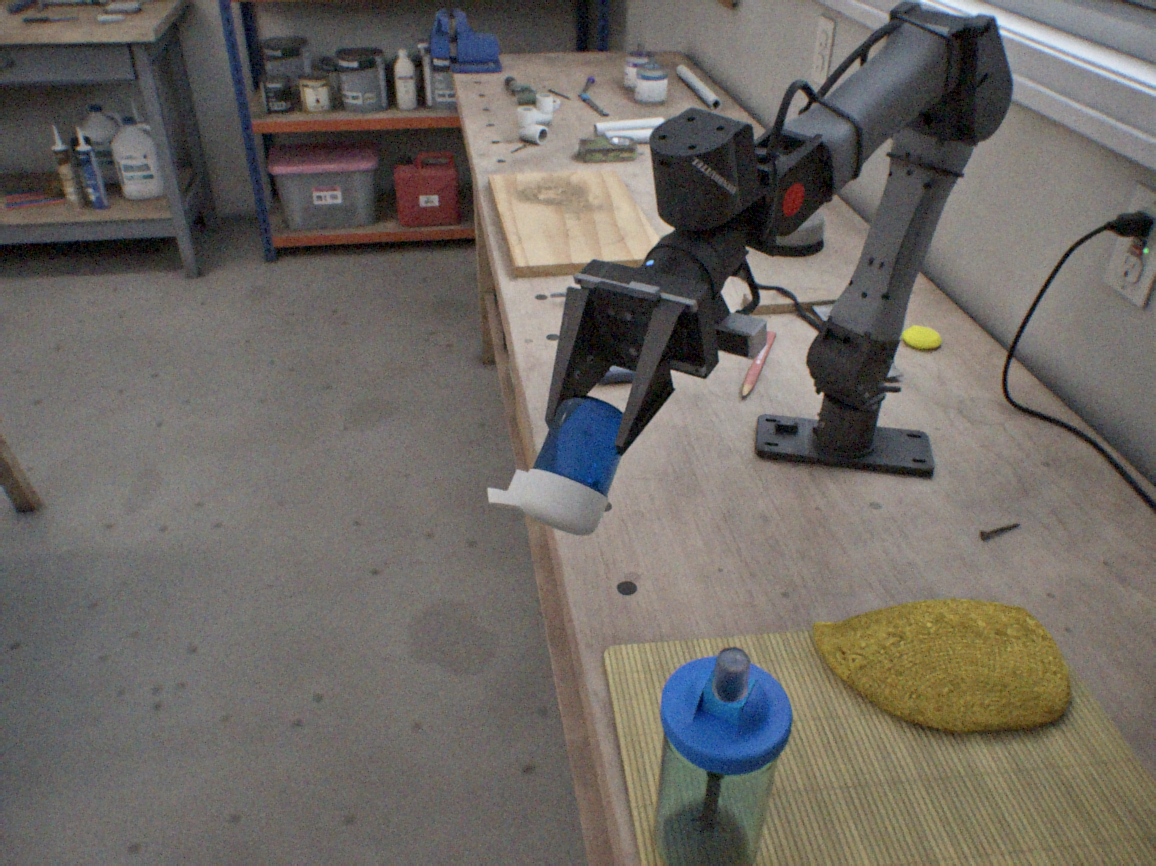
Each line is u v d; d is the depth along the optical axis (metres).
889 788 0.682
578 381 0.685
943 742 0.716
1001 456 1.035
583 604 0.836
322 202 3.550
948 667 0.759
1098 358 1.095
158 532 2.288
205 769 1.741
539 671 1.947
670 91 2.275
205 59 3.590
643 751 0.705
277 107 3.339
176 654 1.969
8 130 3.617
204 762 1.753
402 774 1.739
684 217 0.674
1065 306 1.145
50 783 1.711
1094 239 1.086
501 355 2.532
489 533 2.306
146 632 2.018
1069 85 1.091
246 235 3.802
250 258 3.618
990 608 0.818
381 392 2.834
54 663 1.943
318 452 2.574
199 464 2.519
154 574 2.167
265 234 3.529
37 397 2.779
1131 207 1.019
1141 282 1.013
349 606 2.093
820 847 0.643
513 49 3.750
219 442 2.605
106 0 3.224
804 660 0.781
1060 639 0.811
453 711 1.859
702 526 0.928
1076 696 0.755
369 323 3.197
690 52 2.604
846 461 1.007
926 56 0.775
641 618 0.823
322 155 3.559
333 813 1.670
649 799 0.671
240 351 3.024
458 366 2.969
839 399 1.001
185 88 3.533
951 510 0.955
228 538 2.274
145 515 2.340
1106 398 1.087
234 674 1.927
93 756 1.760
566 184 1.668
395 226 3.646
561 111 2.118
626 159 1.835
